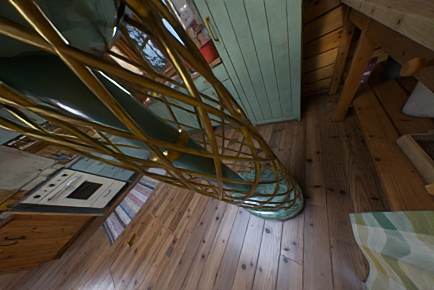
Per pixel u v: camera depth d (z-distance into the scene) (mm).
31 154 1511
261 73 800
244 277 576
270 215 569
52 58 130
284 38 608
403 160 448
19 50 96
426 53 236
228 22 615
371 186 577
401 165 442
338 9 733
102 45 157
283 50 654
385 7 284
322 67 1025
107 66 66
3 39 84
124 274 898
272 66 741
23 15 50
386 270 176
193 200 1066
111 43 183
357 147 720
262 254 601
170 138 247
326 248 514
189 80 94
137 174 2079
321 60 980
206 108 109
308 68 1056
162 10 110
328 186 659
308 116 1082
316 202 637
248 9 554
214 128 1865
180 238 877
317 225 576
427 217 112
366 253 221
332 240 521
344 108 793
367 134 569
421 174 402
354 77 625
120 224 1343
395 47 318
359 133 769
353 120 849
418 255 133
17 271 1485
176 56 87
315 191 672
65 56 60
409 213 131
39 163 1560
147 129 207
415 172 413
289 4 505
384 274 184
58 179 1372
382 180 440
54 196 1347
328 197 627
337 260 480
